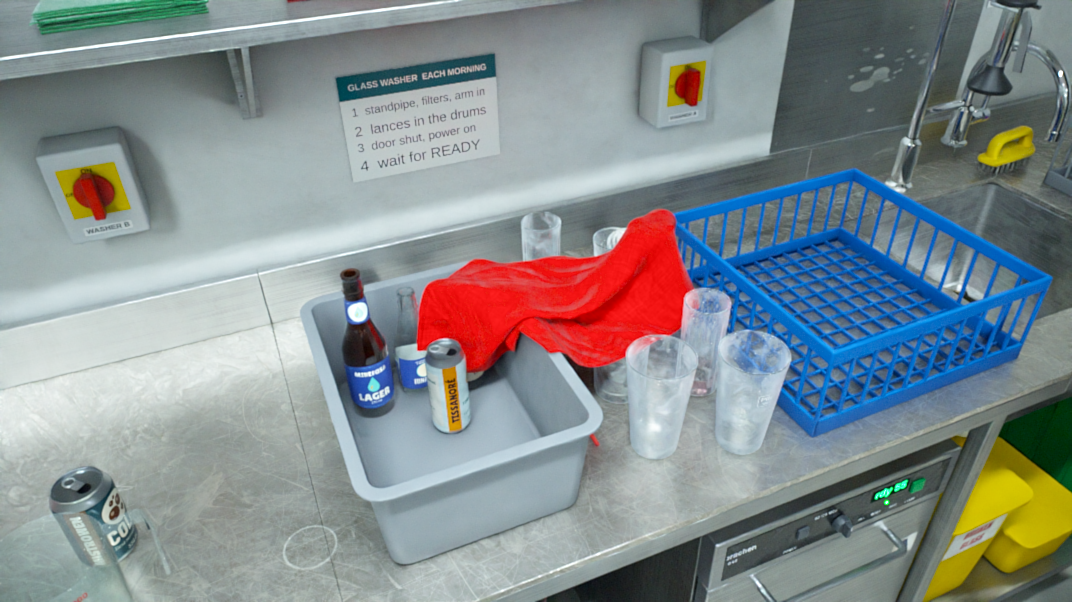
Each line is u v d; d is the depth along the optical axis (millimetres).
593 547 926
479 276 1125
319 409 1128
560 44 1259
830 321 1264
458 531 905
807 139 1588
